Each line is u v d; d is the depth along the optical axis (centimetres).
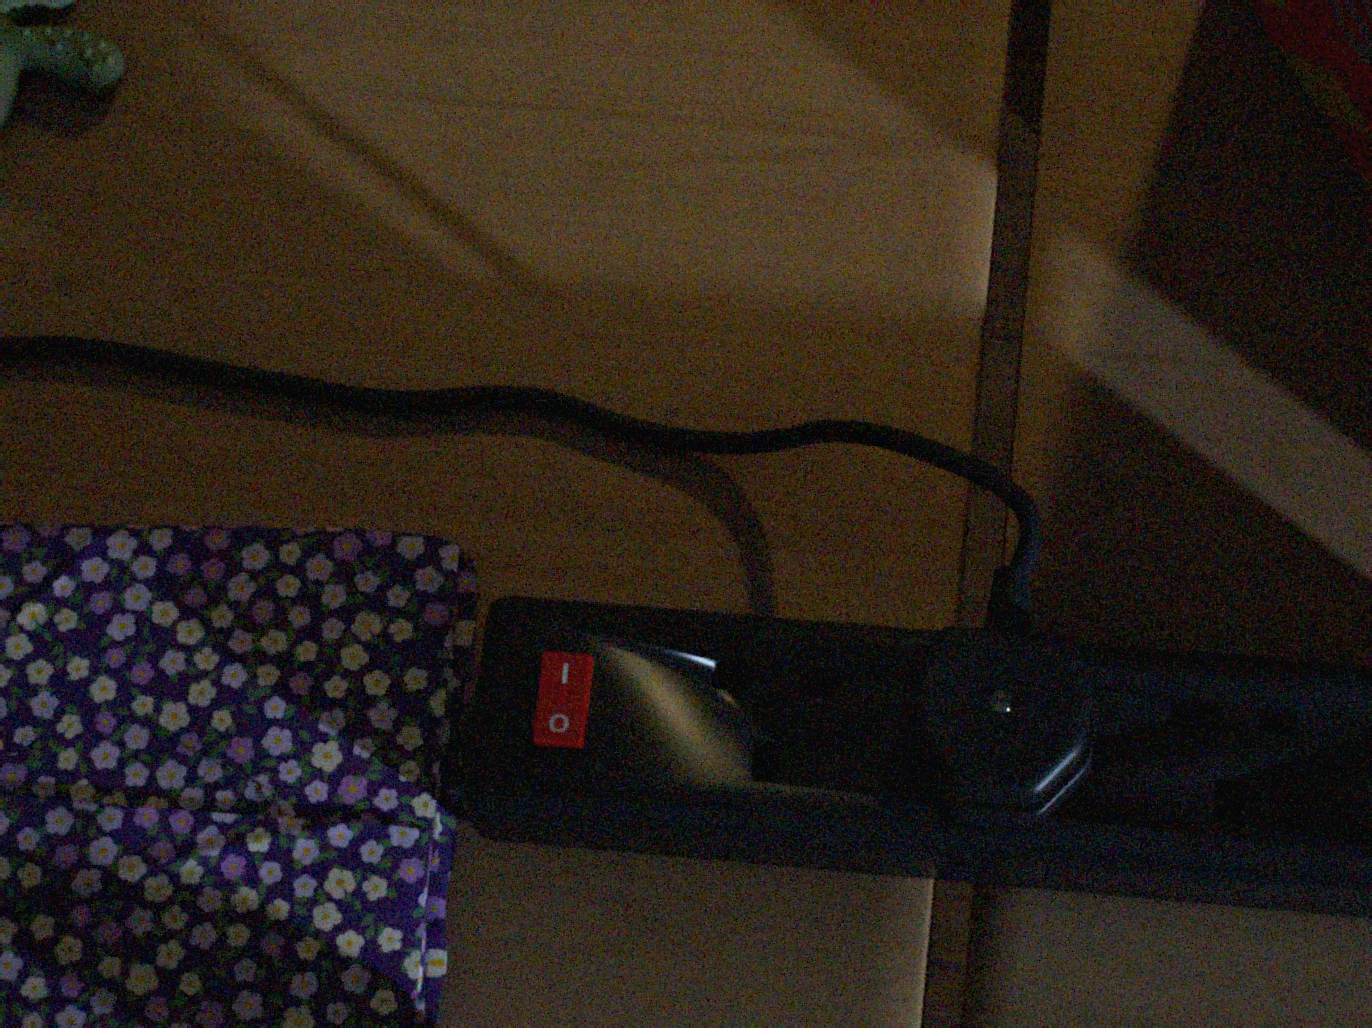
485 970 90.7
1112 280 97.1
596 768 89.2
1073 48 100.0
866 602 93.9
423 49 101.4
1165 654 89.4
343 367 97.6
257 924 89.7
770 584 94.3
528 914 91.2
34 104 101.6
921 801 88.3
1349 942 89.4
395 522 95.7
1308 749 88.1
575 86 100.6
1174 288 96.8
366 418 97.0
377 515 95.8
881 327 97.0
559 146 99.9
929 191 98.5
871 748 88.9
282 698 92.1
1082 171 98.4
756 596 94.1
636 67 100.7
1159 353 96.1
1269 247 97.1
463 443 96.5
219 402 97.5
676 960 90.4
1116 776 88.2
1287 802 87.6
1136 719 88.7
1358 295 96.4
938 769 86.4
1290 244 97.1
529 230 98.9
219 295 98.8
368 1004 88.7
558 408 96.1
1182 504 94.3
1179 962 89.5
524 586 94.7
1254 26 99.8
